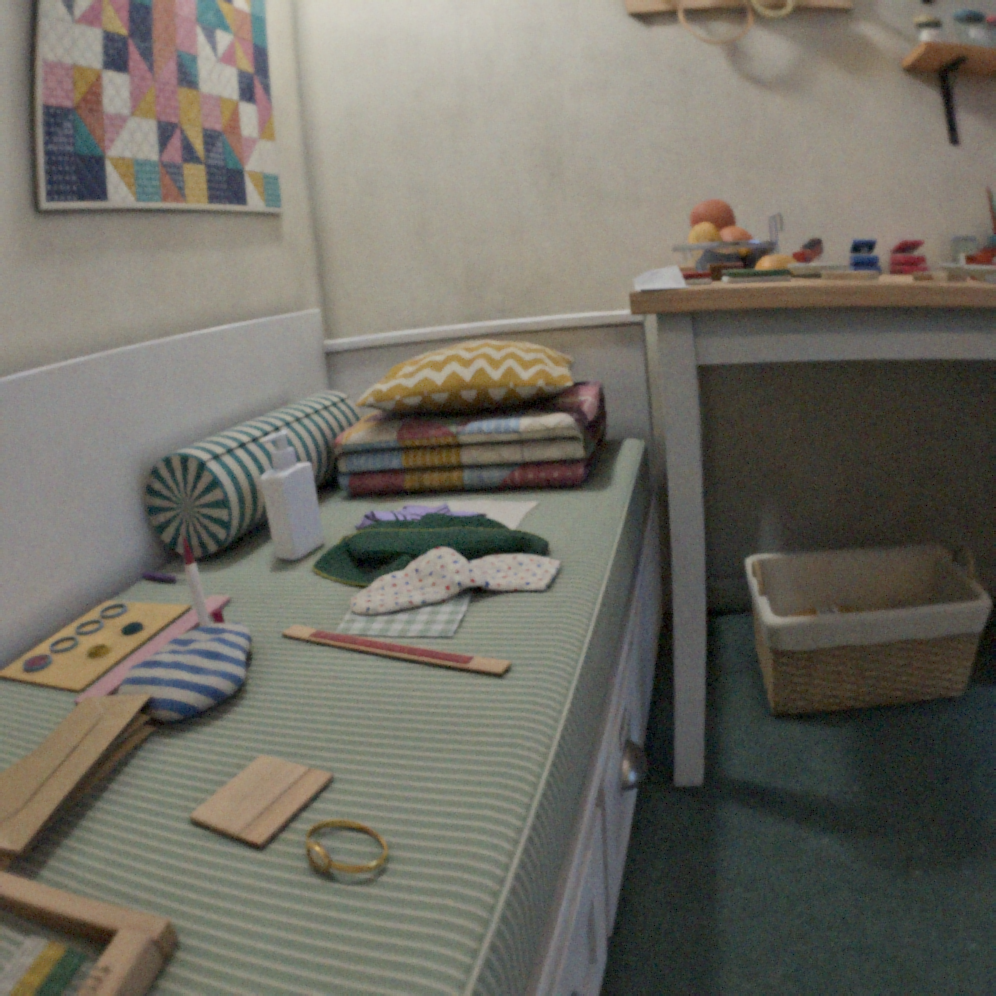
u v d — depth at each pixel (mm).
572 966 557
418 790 516
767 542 1662
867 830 943
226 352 1289
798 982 715
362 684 675
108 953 326
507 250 1610
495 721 596
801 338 909
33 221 866
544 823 505
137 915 366
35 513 852
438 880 424
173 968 350
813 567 1451
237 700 661
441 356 1265
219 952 365
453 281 1659
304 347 1568
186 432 1178
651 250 1537
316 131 1620
